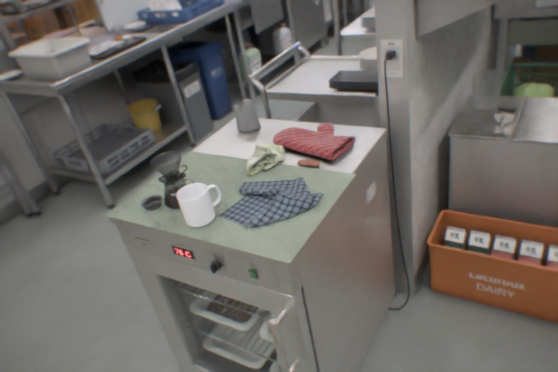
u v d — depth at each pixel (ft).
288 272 3.624
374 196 5.062
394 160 5.587
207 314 5.268
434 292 6.628
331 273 4.343
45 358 6.869
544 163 5.830
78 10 25.313
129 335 6.947
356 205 4.642
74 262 8.711
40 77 9.234
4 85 9.252
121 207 4.601
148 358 6.527
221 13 11.936
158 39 10.297
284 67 16.139
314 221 3.865
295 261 3.677
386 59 4.762
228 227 4.005
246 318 5.310
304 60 7.397
